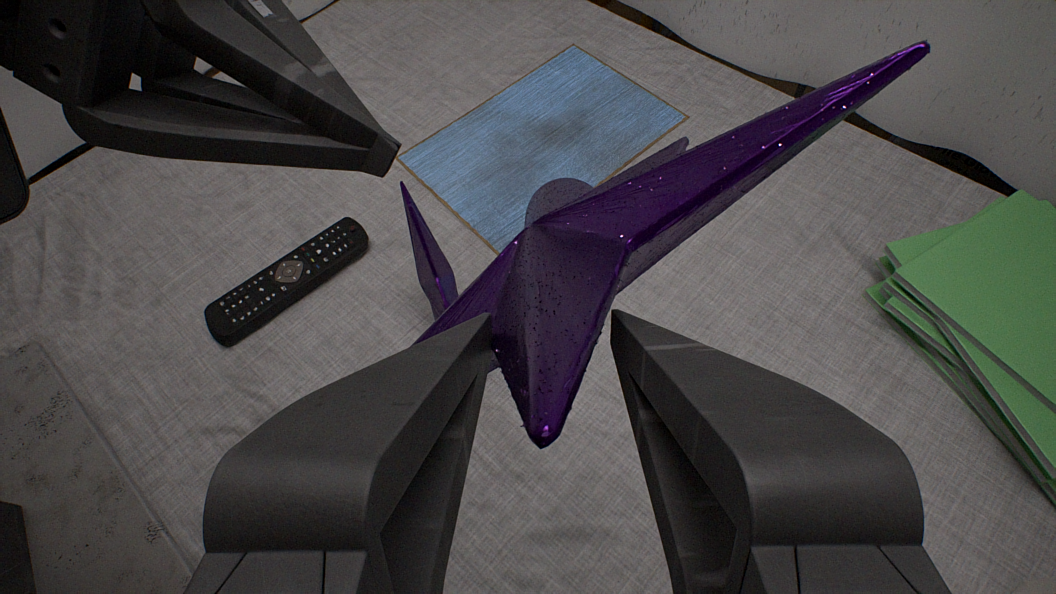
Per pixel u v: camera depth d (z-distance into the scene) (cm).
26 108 75.4
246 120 16.9
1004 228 57.2
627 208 15.2
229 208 74.2
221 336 62.2
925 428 54.2
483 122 78.8
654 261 16.3
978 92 64.5
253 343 63.8
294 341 63.5
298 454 7.4
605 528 51.6
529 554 50.9
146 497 55.9
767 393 8.8
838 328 59.9
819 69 75.9
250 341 63.9
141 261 70.7
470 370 12.3
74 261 71.4
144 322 66.2
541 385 9.0
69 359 64.3
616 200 15.6
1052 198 65.2
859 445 7.2
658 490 11.1
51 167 157.2
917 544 6.9
